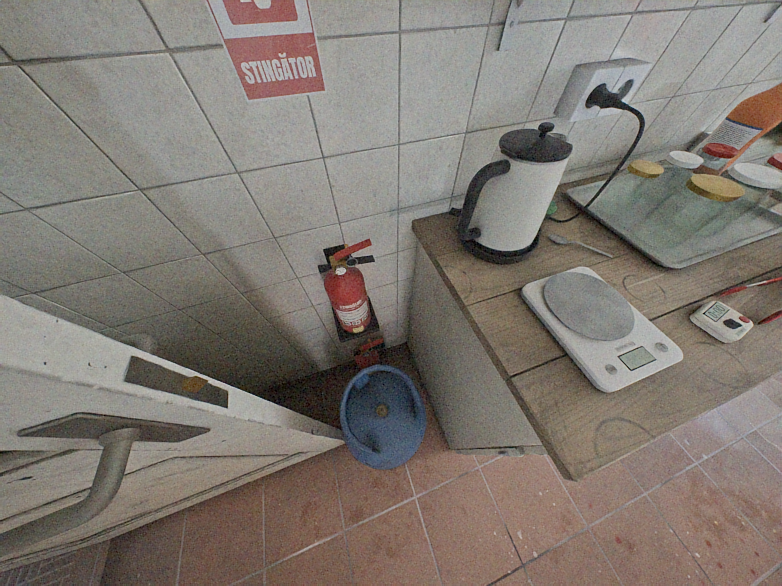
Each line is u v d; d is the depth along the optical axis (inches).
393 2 12.41
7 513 11.98
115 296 20.23
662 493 37.29
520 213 17.14
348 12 12.15
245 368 37.69
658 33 18.30
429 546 34.28
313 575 32.81
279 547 34.45
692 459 39.76
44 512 14.55
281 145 15.71
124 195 14.97
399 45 13.86
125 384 7.31
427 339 34.94
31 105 11.11
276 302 27.81
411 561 33.44
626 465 39.43
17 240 14.93
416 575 32.67
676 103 24.54
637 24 17.28
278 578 32.70
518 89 18.05
